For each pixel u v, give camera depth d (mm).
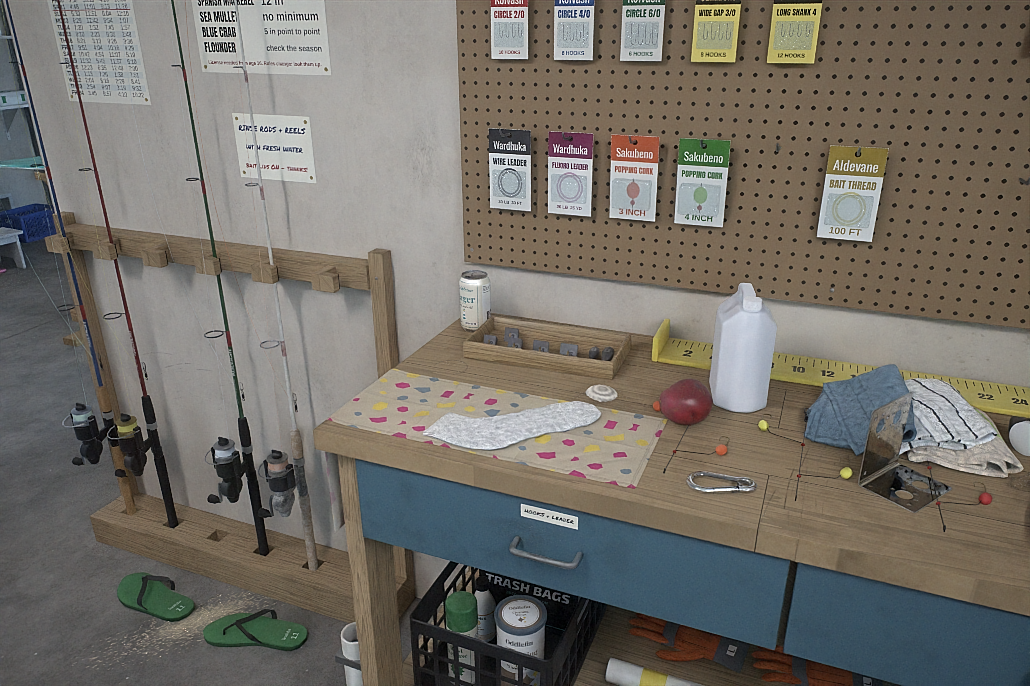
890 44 1242
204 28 1765
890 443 1115
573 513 1128
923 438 1143
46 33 1956
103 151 2029
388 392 1379
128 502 2405
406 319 1848
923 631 981
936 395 1205
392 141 1686
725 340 1268
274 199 1869
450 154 1643
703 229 1468
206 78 1816
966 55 1208
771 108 1345
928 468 1126
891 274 1368
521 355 1469
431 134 1643
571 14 1397
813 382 1390
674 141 1429
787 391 1373
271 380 2099
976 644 959
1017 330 1345
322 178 1793
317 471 2161
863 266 1381
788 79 1318
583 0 1380
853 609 1008
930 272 1342
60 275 4941
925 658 994
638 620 1749
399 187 1722
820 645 1047
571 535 1144
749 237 1440
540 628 1488
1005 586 908
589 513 1116
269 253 1818
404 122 1658
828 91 1301
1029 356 1353
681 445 1205
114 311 2245
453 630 1535
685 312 1569
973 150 1251
